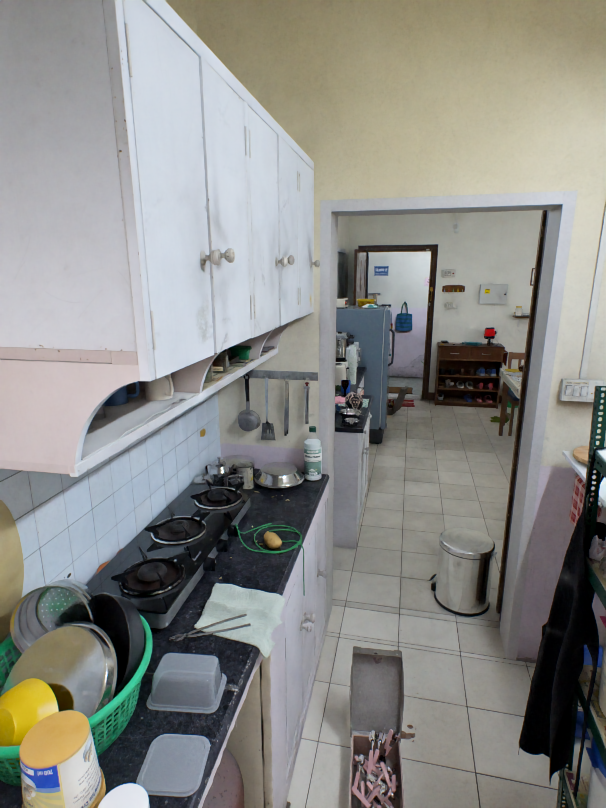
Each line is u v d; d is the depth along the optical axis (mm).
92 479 1478
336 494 3334
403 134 1965
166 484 1941
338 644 2550
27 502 1228
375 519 3815
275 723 1547
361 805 1763
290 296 1772
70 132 761
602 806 1427
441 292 6893
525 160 1903
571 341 2031
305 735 2060
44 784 792
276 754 1581
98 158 762
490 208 2029
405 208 2029
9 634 1198
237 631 1357
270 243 1500
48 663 1082
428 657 2466
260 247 1405
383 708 2007
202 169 1003
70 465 921
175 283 913
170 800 938
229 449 2483
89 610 1138
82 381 870
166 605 1339
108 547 1578
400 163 1993
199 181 992
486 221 6553
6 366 894
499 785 1867
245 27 1985
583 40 1776
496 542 3494
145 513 1794
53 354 868
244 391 2386
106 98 737
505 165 1920
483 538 2796
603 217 1896
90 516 1478
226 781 1368
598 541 1427
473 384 7111
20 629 1153
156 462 1854
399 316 8529
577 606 1399
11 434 930
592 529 1459
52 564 1329
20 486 1203
